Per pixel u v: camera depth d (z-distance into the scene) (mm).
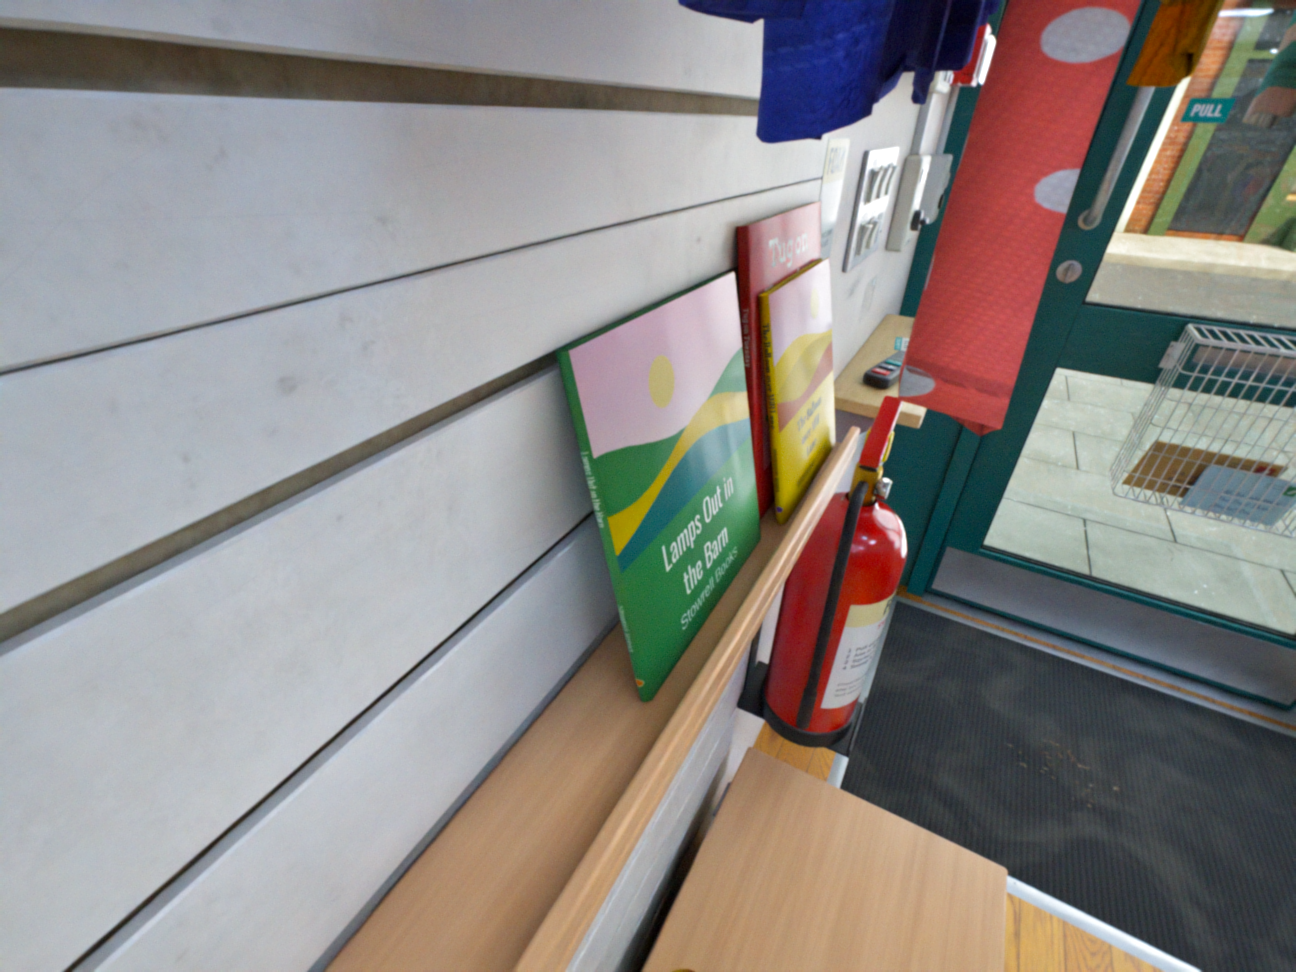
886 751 1420
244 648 168
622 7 230
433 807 275
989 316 122
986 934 746
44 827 137
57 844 140
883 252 1042
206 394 140
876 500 786
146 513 136
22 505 117
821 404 559
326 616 190
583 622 360
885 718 1500
